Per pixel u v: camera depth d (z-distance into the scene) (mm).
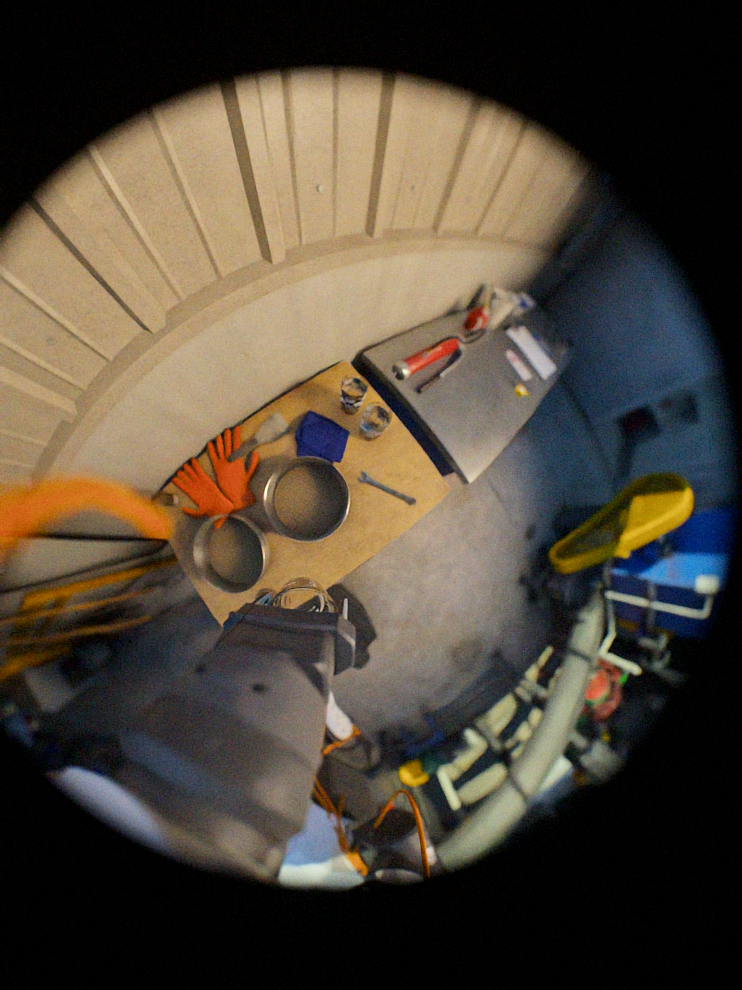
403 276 378
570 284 806
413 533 1341
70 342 120
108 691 975
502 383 597
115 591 929
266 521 514
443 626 1224
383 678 1159
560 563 878
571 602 803
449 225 250
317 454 528
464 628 1214
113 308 138
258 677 68
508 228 255
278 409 562
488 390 590
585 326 955
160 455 440
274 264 227
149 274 138
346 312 423
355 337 539
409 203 186
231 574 492
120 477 377
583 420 1516
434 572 1296
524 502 1366
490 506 1364
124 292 128
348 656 129
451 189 146
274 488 520
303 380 595
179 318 215
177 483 518
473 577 1281
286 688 68
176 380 311
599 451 1453
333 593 1124
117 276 105
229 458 518
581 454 1442
